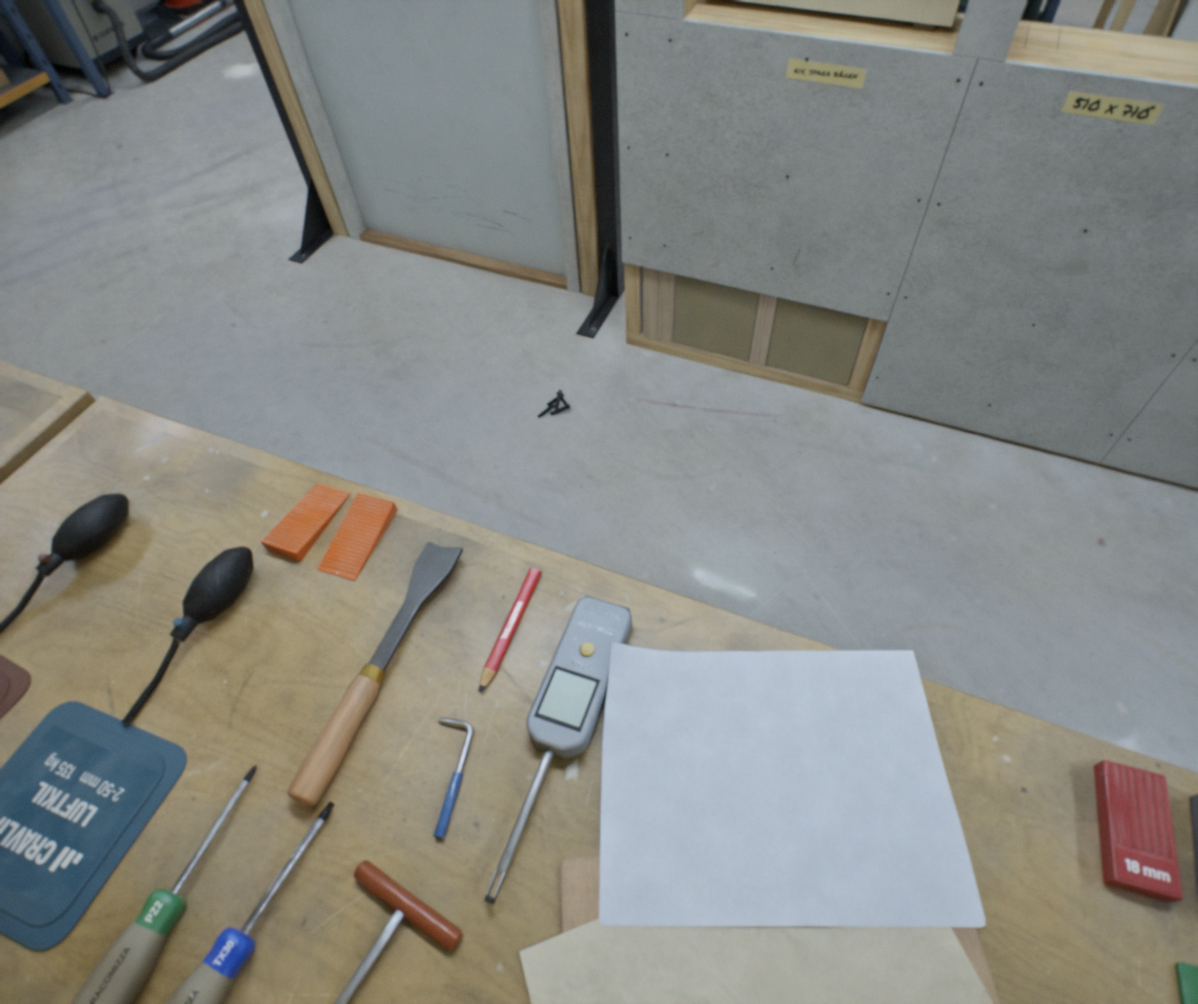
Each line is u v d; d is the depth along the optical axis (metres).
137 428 0.857
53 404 0.886
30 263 2.569
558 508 1.850
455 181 2.273
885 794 0.582
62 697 0.660
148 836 0.586
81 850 0.578
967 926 0.524
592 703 0.612
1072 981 0.507
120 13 3.371
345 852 0.574
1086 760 0.594
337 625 0.693
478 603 0.702
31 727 0.644
